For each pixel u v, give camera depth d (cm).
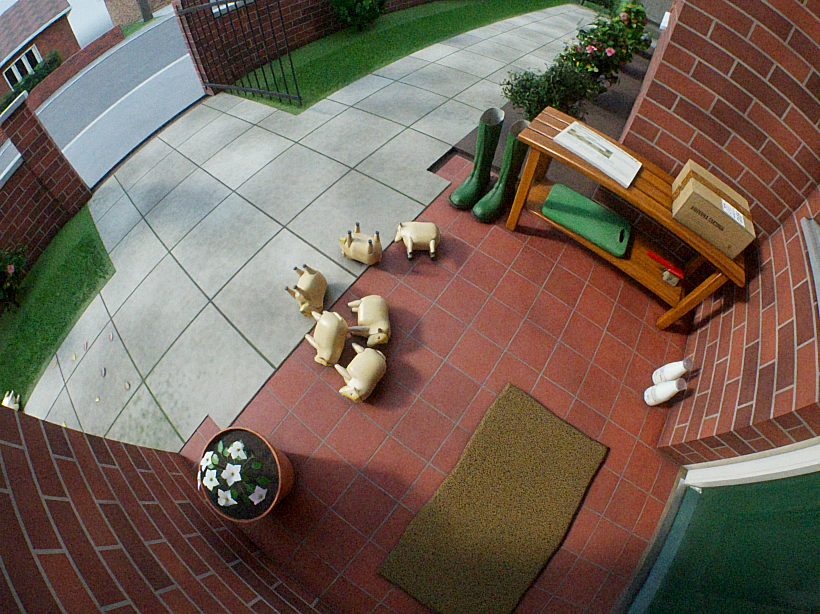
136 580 31.4
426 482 92.2
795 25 25.1
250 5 173.9
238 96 197.9
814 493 32.1
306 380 106.0
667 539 76.3
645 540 78.9
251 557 70.9
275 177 150.7
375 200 142.3
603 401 103.1
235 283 122.4
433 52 225.7
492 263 128.2
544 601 72.6
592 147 94.3
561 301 121.0
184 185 151.8
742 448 61.1
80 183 142.0
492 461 94.1
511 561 79.4
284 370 107.3
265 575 67.2
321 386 105.3
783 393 46.7
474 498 89.3
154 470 69.2
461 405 103.3
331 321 101.0
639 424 98.7
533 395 104.7
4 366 92.7
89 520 32.9
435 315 117.7
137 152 174.7
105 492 43.5
